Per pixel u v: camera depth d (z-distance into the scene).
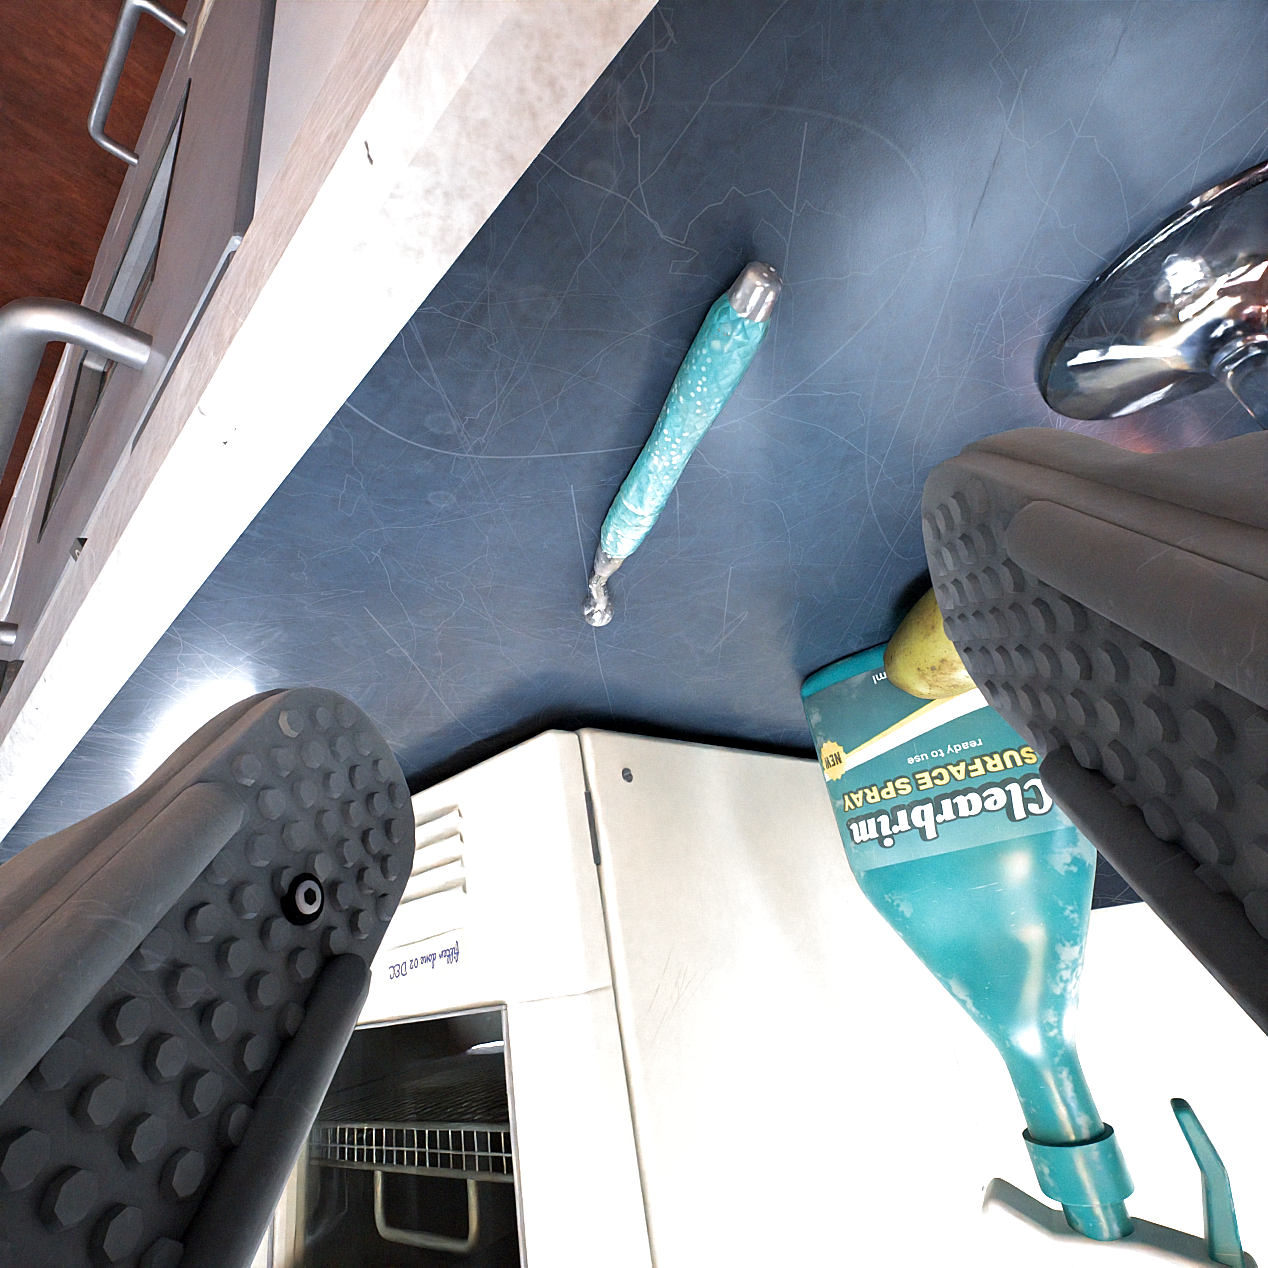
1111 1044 0.517
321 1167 0.447
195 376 0.141
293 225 0.110
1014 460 0.055
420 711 0.293
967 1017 0.585
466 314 0.119
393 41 0.092
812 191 0.111
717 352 0.124
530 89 0.090
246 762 0.061
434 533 0.177
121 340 0.301
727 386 0.130
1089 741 0.051
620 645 0.267
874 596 0.269
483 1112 0.353
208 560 0.170
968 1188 0.416
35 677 0.229
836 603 0.268
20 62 0.703
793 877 0.405
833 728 0.323
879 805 0.300
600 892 0.289
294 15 0.231
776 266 0.122
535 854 0.288
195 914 0.051
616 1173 0.236
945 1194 0.393
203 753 0.061
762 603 0.255
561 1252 0.238
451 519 0.173
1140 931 0.518
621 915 0.287
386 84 0.092
